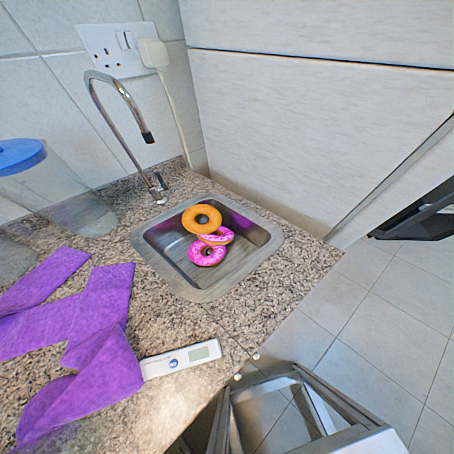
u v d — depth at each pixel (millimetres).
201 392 254
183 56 420
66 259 392
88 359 264
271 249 402
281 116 355
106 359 250
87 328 299
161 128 501
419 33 190
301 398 809
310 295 1101
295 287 347
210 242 490
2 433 233
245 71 339
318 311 1041
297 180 443
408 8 184
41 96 323
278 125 372
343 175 356
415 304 1054
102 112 295
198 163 682
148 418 239
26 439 196
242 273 367
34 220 438
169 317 318
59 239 436
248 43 303
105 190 501
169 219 479
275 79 314
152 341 295
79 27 294
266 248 405
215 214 485
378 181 321
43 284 354
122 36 327
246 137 454
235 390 756
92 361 245
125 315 318
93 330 299
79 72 333
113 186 509
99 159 454
